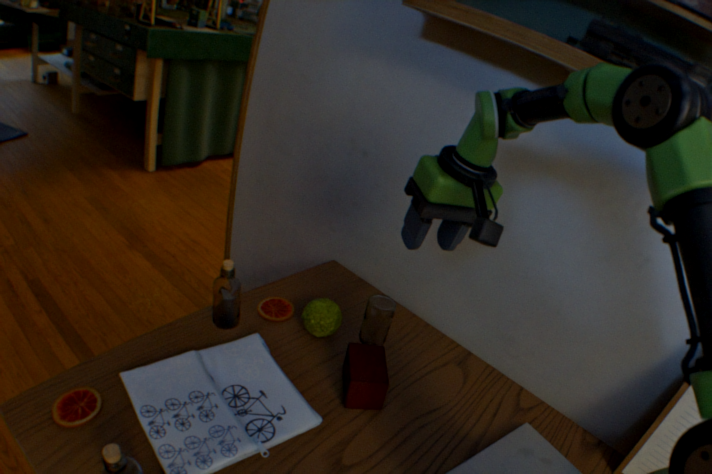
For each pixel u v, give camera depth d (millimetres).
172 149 2108
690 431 277
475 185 445
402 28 565
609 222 589
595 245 613
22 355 1040
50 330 1156
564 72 516
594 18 430
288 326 626
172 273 1624
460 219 502
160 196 1975
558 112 353
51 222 1483
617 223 585
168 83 1833
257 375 524
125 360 456
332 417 545
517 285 693
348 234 785
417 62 584
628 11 442
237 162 819
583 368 710
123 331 1314
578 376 720
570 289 659
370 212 743
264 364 540
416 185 468
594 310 658
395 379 642
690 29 402
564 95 326
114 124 2372
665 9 377
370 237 768
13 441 869
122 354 460
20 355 1036
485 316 743
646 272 599
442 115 611
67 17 1735
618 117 287
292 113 713
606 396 715
